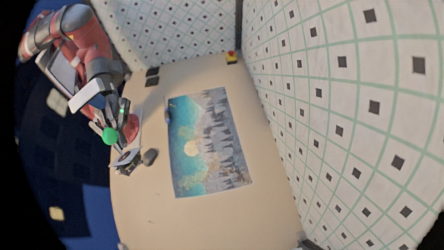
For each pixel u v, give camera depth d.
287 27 0.314
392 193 0.077
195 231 0.351
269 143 0.582
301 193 0.380
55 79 0.110
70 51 0.210
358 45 0.138
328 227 0.212
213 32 0.772
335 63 0.196
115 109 0.203
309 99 0.298
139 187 0.422
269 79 0.526
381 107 0.119
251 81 0.780
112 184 0.391
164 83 0.756
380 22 0.088
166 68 0.831
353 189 0.164
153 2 0.485
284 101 0.434
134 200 0.379
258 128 0.622
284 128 0.470
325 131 0.254
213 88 0.741
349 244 0.116
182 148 0.550
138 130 0.566
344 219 0.165
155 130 0.587
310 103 0.297
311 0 0.197
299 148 0.378
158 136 0.572
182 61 0.869
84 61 0.172
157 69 0.806
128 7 0.437
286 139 0.466
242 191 0.465
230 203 0.435
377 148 0.125
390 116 0.104
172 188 0.446
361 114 0.158
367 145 0.145
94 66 0.176
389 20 0.074
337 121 0.215
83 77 0.280
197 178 0.483
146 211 0.364
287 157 0.476
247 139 0.591
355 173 0.166
